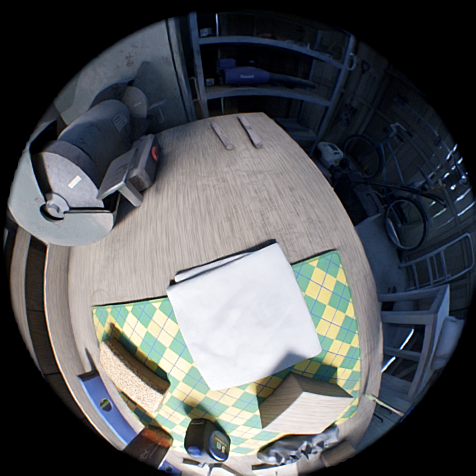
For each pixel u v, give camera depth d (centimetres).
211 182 20.0
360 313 13.5
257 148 23.1
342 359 11.2
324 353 11.9
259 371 11.3
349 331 12.5
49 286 7.9
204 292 14.1
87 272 15.0
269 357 11.8
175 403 9.1
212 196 19.1
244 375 11.2
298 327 12.6
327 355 11.7
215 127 24.2
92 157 8.0
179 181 20.3
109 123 8.3
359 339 11.9
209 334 12.7
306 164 21.9
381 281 97.7
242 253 16.4
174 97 20.8
